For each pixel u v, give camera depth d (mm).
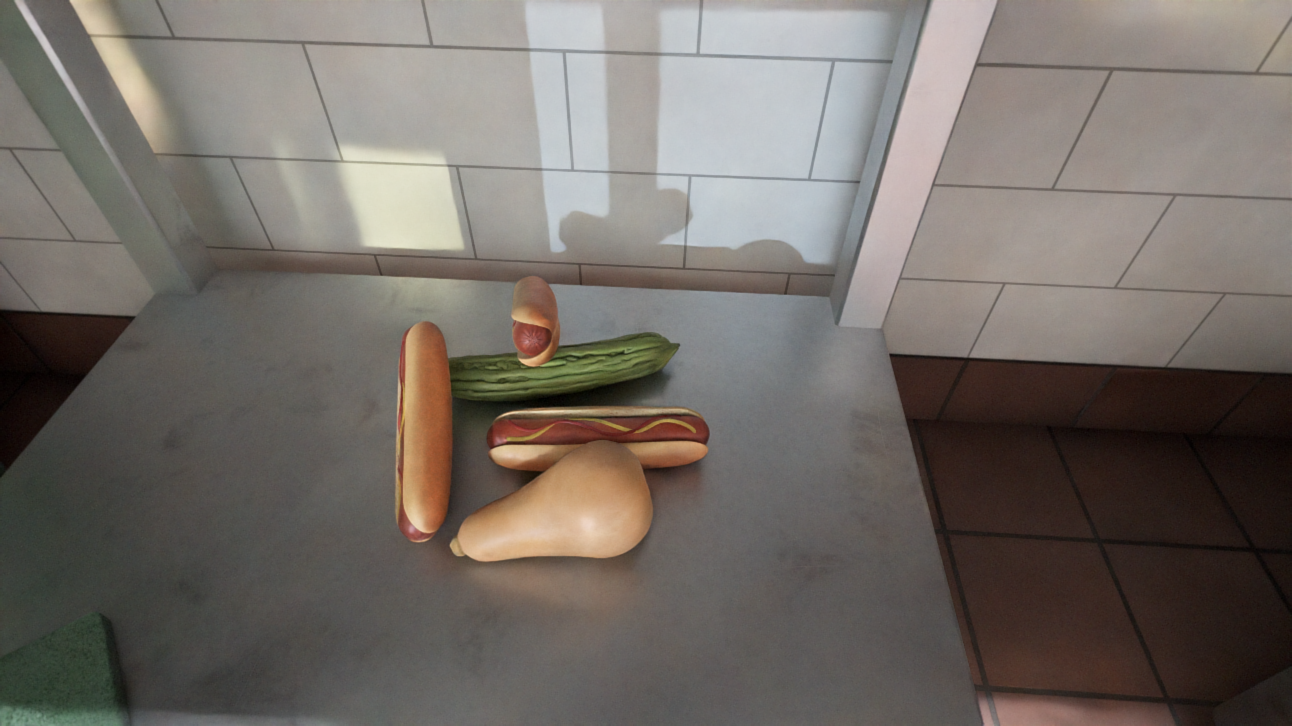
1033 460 752
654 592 409
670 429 454
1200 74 498
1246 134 528
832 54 505
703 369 533
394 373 529
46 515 442
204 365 533
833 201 593
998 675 595
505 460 446
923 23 397
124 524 438
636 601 405
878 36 494
